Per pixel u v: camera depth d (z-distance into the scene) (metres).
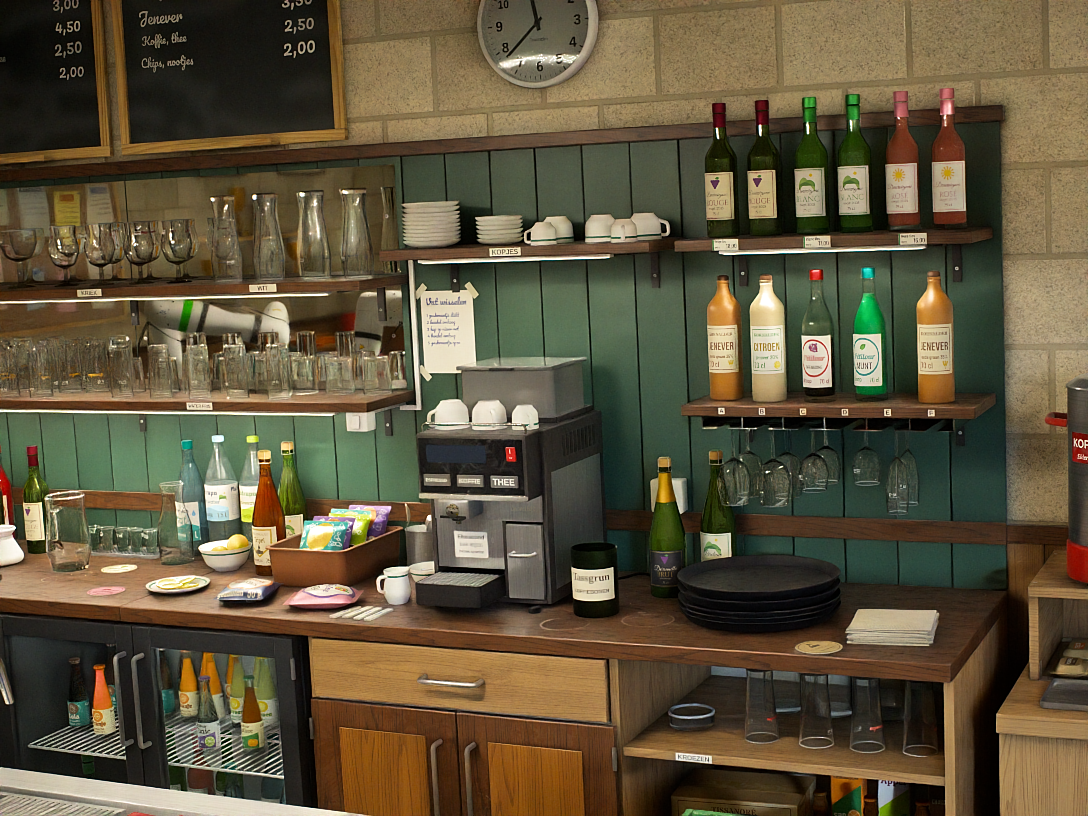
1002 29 3.773
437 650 3.839
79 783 2.902
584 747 3.717
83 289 4.597
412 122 4.411
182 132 4.699
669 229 4.052
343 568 4.248
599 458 4.192
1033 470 3.872
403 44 4.393
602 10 4.158
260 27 4.552
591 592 3.849
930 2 3.830
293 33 4.512
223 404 4.455
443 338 4.434
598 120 4.200
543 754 3.757
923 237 3.646
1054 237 3.785
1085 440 3.444
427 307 4.442
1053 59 3.736
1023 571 3.903
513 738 3.787
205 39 4.629
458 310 4.405
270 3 4.529
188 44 4.653
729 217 3.935
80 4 4.786
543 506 3.928
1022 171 3.795
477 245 4.242
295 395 4.509
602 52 4.172
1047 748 3.342
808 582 3.773
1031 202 3.796
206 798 2.801
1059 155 3.758
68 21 4.811
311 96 4.514
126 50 4.741
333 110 4.492
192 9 4.633
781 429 3.835
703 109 4.085
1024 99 3.773
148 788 2.862
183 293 4.462
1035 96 3.762
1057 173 3.765
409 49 4.388
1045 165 3.775
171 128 4.712
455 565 4.050
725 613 3.664
